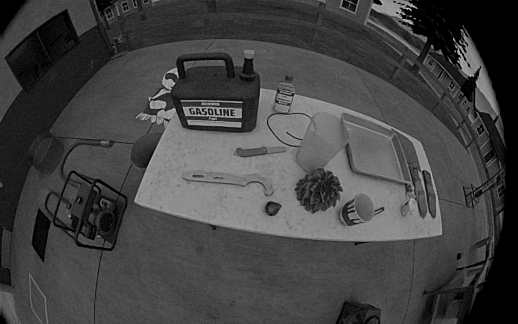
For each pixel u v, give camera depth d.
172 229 1.120
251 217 0.435
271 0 1.989
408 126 1.700
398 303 0.676
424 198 0.408
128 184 1.282
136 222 1.134
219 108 0.462
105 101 1.913
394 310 0.652
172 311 0.843
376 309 0.540
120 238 1.068
